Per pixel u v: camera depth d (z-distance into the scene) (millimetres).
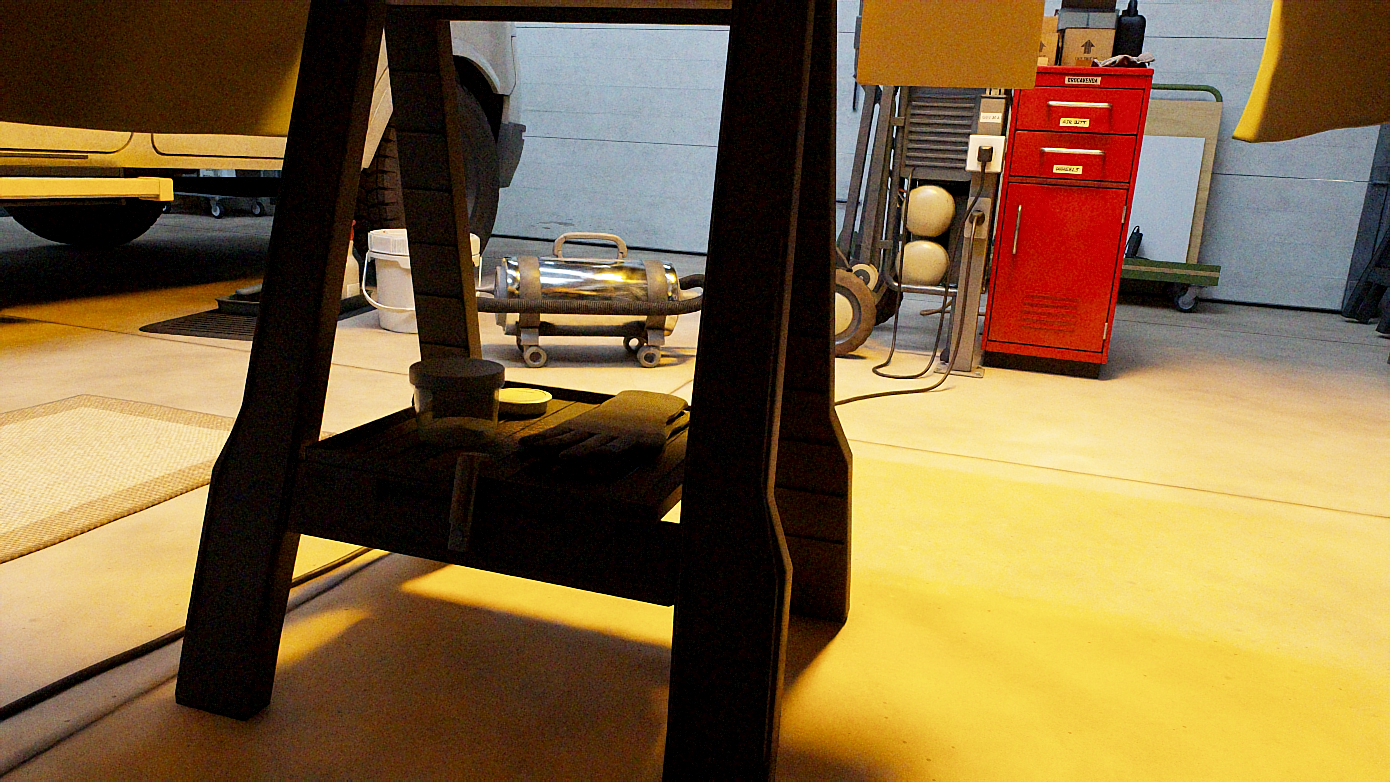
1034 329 2666
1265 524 1567
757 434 751
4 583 1109
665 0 793
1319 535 1531
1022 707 977
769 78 759
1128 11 2795
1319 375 2933
